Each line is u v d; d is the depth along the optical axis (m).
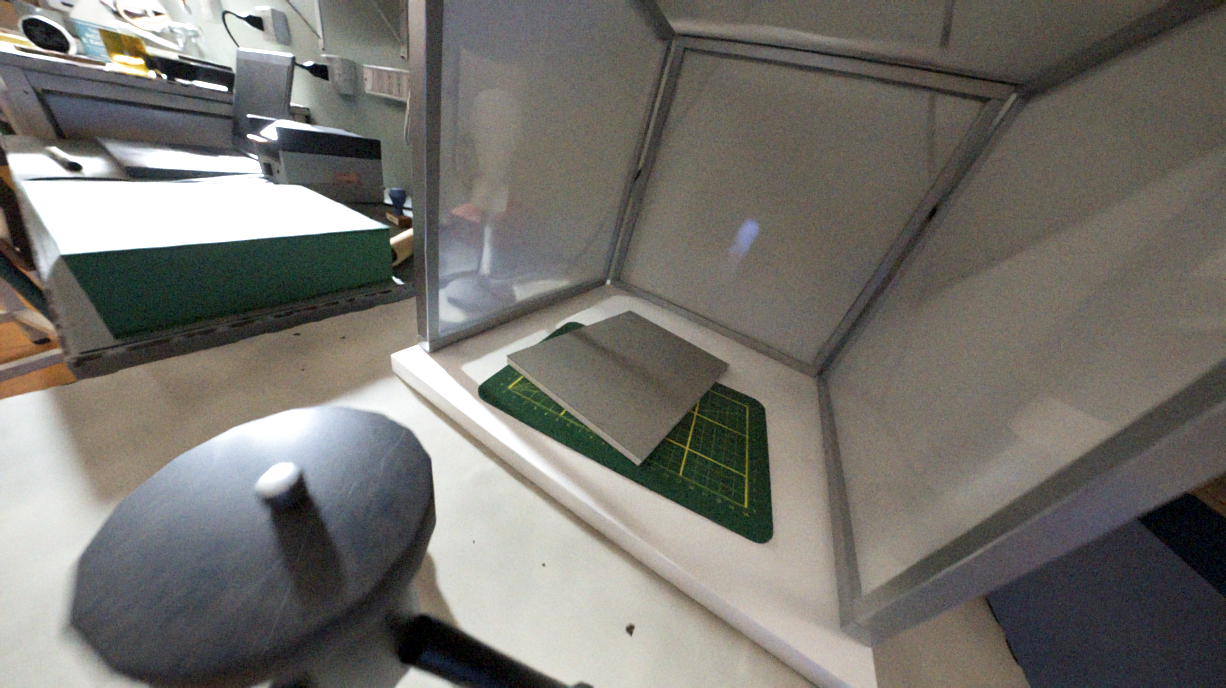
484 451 0.230
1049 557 0.105
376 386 0.255
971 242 0.234
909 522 0.165
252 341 0.261
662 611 0.169
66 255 0.190
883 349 0.295
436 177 0.211
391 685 0.075
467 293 0.295
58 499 0.138
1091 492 0.094
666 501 0.210
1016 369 0.147
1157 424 0.085
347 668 0.056
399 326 0.332
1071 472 0.100
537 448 0.222
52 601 0.112
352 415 0.060
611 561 0.186
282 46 0.925
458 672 0.080
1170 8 0.141
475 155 0.235
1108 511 0.093
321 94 0.902
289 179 0.551
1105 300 0.121
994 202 0.227
